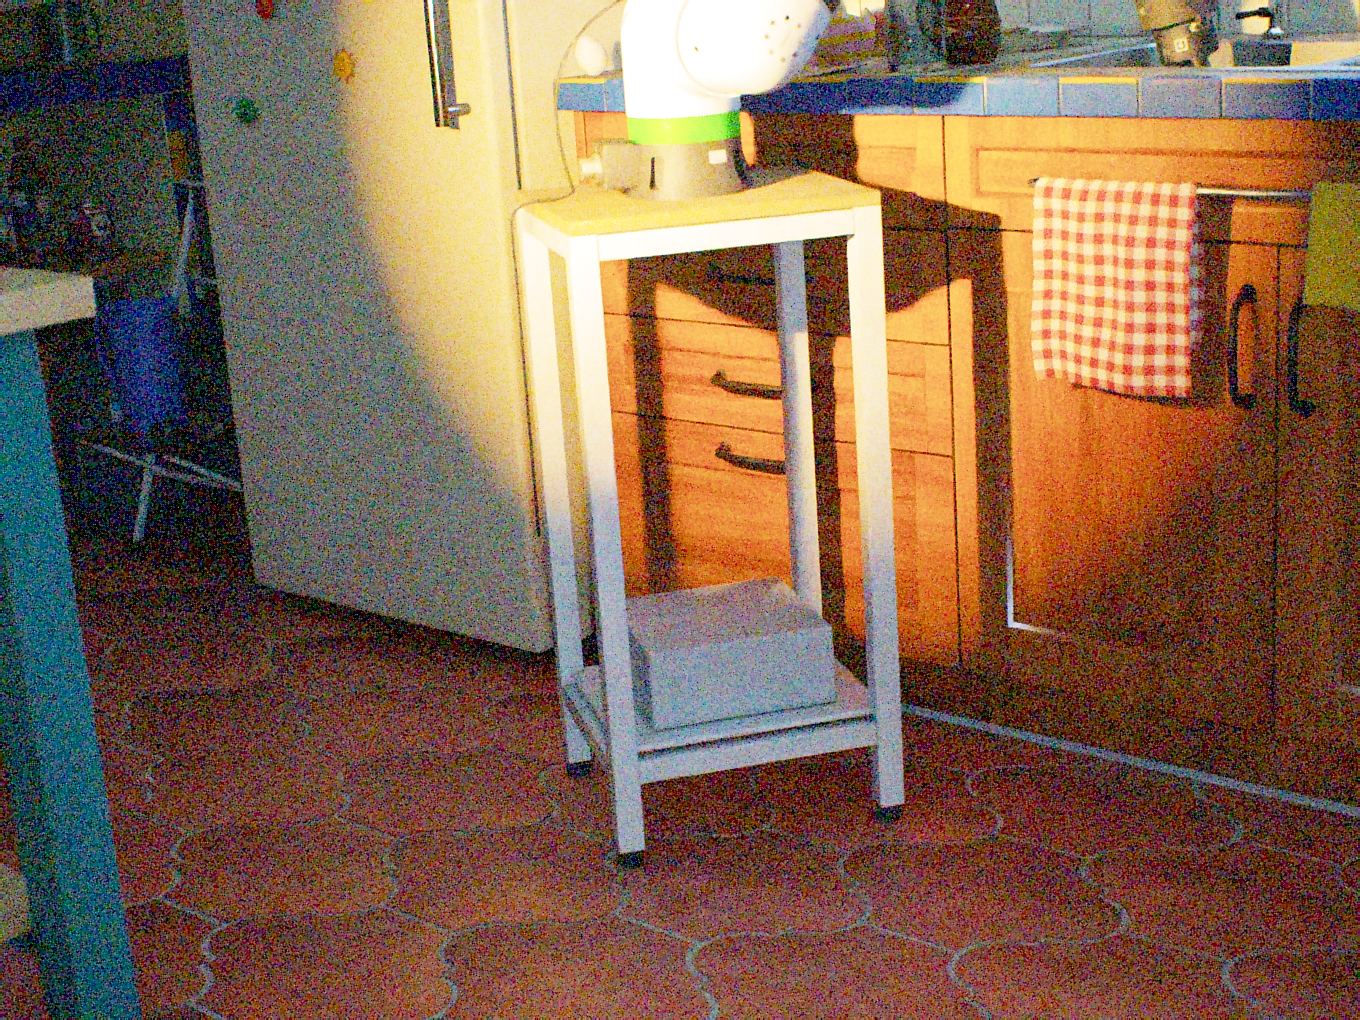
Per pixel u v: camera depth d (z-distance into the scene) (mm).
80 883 1963
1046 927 2326
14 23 4208
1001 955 2271
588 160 2473
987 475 2698
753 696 2587
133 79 4316
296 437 3442
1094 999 2168
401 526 3321
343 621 3535
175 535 4124
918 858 2516
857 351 2464
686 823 2657
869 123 2680
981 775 2740
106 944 1995
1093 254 2438
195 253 4527
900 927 2350
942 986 2215
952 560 2770
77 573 3917
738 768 2817
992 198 2589
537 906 2459
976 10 2696
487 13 2930
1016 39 2874
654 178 2469
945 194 2636
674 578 3118
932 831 2586
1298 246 2351
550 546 2733
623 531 3164
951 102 2544
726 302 2914
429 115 3039
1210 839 2511
